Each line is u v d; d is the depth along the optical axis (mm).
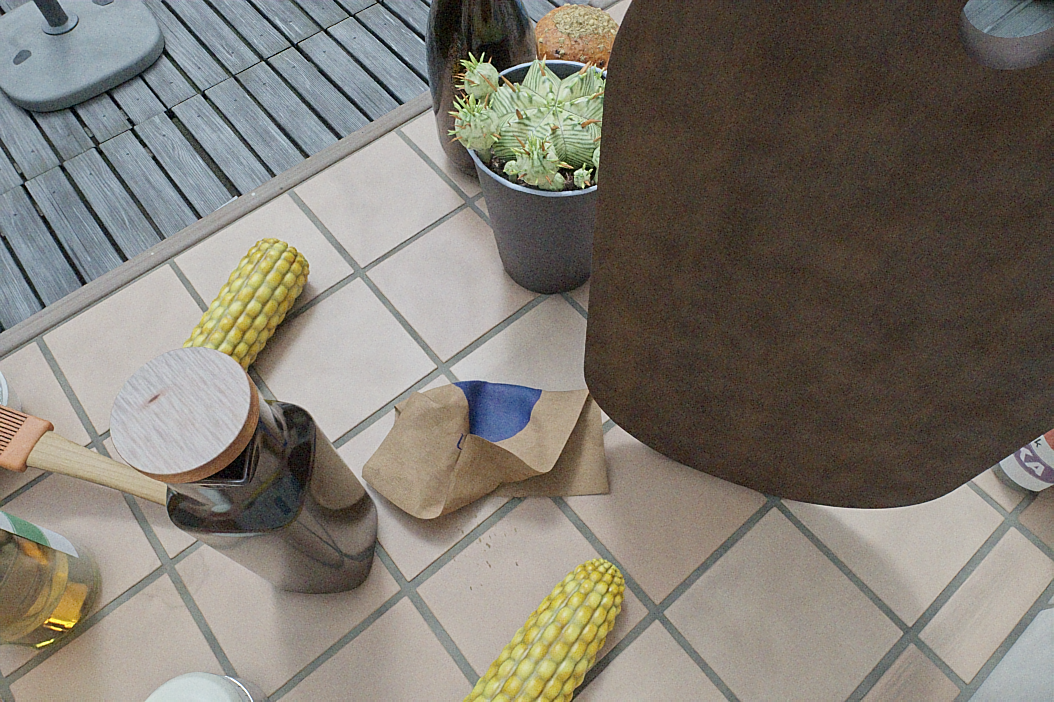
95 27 1956
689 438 452
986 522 474
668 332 357
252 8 2113
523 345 540
